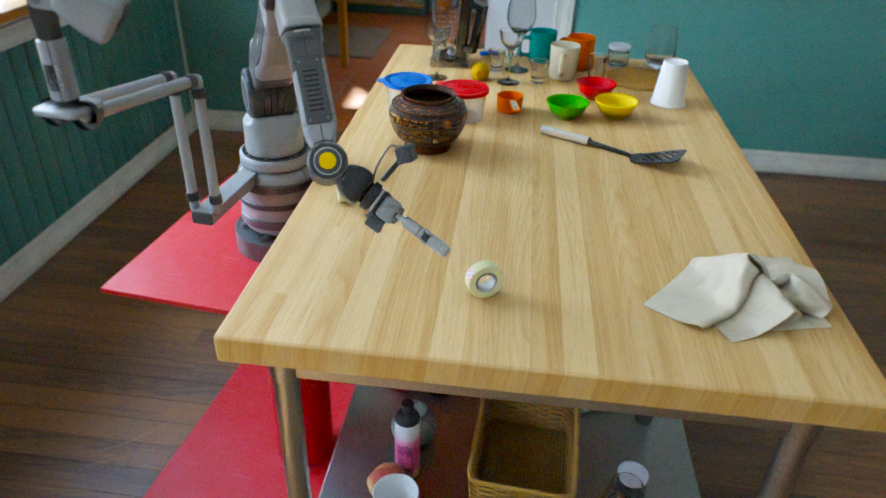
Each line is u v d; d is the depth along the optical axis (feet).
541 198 4.310
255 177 4.479
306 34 3.149
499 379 2.992
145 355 7.147
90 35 2.567
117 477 5.823
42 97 8.271
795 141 11.249
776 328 3.237
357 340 3.076
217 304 4.317
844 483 5.999
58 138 8.631
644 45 10.754
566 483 4.756
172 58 11.304
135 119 10.357
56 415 6.400
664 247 3.846
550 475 4.937
